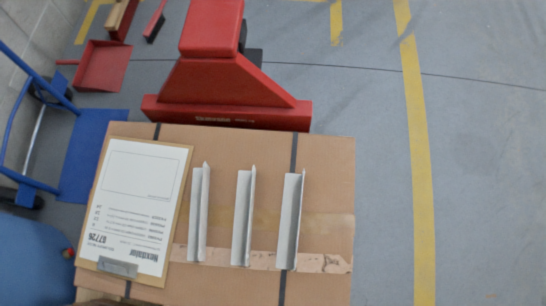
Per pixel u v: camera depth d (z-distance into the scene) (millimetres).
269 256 674
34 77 917
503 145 1136
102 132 1179
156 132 775
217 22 763
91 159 1142
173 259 674
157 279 656
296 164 743
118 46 1322
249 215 650
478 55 1280
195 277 662
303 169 689
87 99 1239
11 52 794
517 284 958
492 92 1217
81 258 670
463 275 982
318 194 719
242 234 690
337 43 1299
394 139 1153
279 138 765
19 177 877
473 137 1150
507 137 1147
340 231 689
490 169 1105
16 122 1081
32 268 732
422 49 1289
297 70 1257
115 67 1283
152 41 1310
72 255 911
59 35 1281
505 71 1253
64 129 1196
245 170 740
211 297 647
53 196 1101
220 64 779
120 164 745
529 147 1131
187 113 1000
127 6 1341
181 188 724
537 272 967
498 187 1081
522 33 1331
